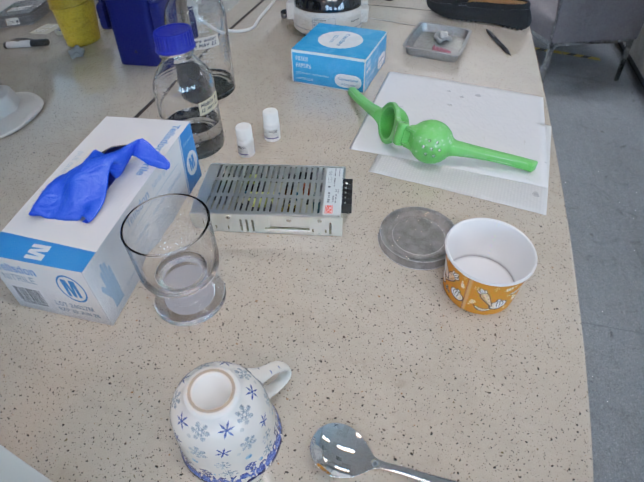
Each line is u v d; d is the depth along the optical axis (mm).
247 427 323
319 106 767
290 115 748
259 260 529
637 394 1308
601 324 1496
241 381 336
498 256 504
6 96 753
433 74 845
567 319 460
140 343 453
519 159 620
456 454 371
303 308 481
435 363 432
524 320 462
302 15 935
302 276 511
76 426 391
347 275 510
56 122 766
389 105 660
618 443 1207
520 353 435
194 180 622
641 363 1382
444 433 384
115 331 464
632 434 1222
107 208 467
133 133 567
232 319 473
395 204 590
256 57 912
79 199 463
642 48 2607
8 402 405
